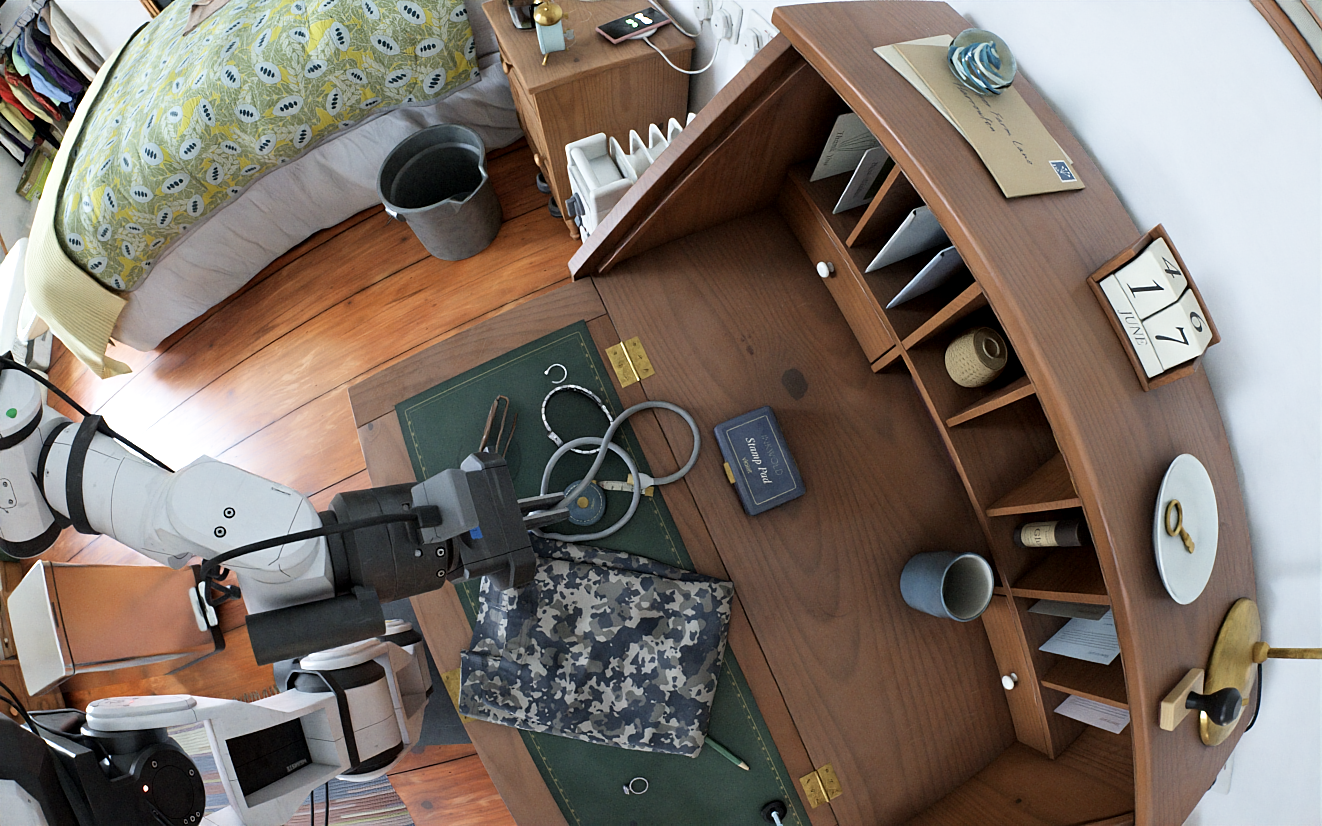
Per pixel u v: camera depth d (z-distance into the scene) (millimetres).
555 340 539
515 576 381
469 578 360
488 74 1210
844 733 437
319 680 524
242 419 1316
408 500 333
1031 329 241
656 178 445
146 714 268
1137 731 186
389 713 576
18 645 506
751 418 500
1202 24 109
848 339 537
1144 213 265
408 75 1040
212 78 770
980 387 441
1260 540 197
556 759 438
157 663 868
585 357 534
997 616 425
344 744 480
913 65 287
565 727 431
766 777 428
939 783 414
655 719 433
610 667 452
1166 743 169
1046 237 257
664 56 838
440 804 1055
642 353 535
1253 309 178
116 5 1110
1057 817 264
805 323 541
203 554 220
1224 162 158
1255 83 91
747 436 495
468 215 1247
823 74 308
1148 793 162
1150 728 175
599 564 478
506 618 461
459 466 509
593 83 873
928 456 504
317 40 834
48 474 176
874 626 464
